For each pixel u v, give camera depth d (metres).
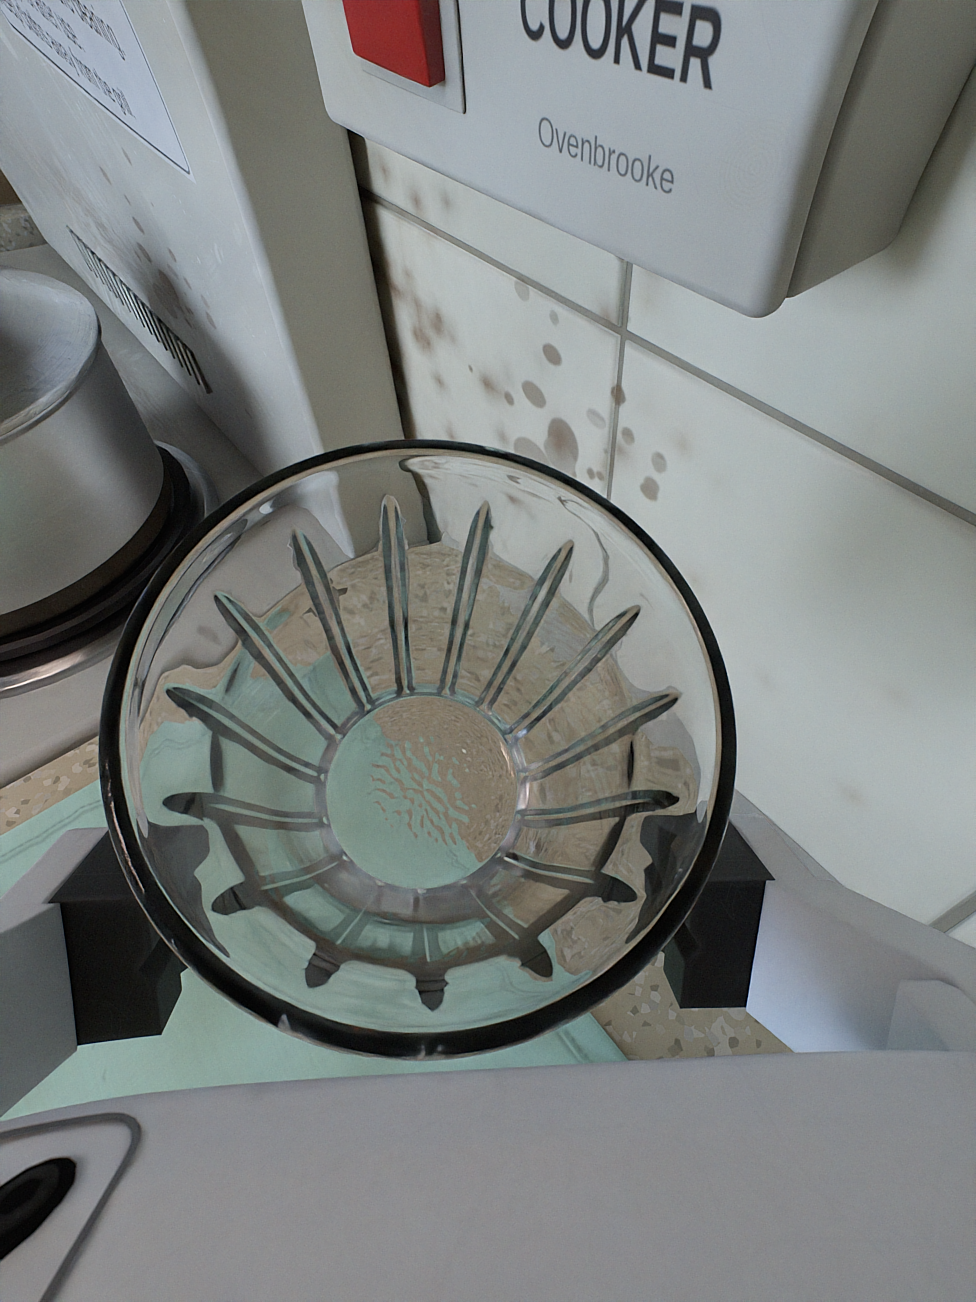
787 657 0.211
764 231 0.109
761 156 0.103
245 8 0.216
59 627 0.347
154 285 0.406
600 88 0.119
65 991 0.076
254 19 0.218
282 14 0.221
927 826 0.201
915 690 0.180
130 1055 0.231
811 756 0.226
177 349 0.436
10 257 0.643
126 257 0.427
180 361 0.453
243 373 0.348
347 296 0.281
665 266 0.126
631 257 0.132
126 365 0.529
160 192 0.306
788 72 0.096
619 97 0.117
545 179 0.139
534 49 0.127
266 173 0.239
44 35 0.316
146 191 0.322
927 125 0.115
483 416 0.283
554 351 0.224
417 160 0.170
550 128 0.132
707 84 0.105
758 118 0.101
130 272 0.441
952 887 0.206
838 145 0.104
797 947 0.079
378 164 0.253
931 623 0.166
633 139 0.119
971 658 0.162
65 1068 0.230
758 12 0.097
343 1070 0.225
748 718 0.243
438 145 0.160
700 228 0.117
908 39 0.101
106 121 0.314
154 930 0.077
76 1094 0.226
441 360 0.288
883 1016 0.072
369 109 0.174
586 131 0.126
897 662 0.180
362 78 0.171
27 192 0.587
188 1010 0.238
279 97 0.230
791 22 0.094
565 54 0.122
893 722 0.191
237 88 0.222
